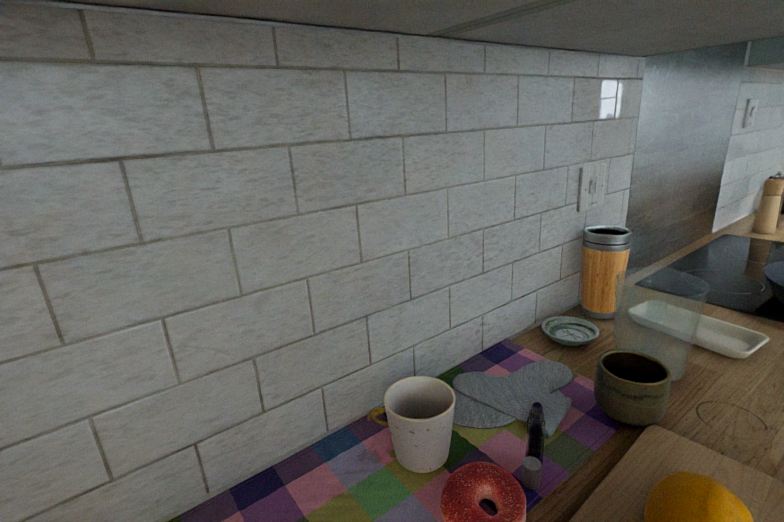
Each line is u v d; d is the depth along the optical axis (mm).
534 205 719
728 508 324
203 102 378
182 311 407
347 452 519
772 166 1591
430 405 520
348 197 492
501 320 736
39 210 326
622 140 854
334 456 514
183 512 450
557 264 808
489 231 662
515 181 674
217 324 431
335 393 545
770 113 1426
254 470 496
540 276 780
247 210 424
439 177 572
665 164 1005
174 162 375
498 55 589
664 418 548
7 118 304
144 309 386
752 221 1432
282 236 453
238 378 458
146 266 380
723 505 325
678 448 470
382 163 510
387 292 561
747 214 1519
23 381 344
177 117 368
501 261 698
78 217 342
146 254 377
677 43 678
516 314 760
